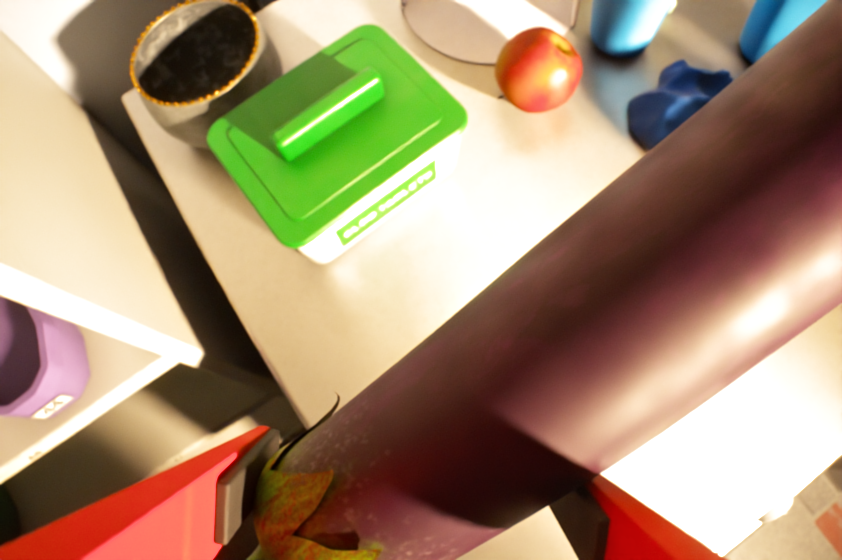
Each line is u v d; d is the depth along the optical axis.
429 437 0.084
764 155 0.082
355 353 0.406
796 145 0.081
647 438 0.088
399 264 0.424
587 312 0.083
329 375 0.403
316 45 0.489
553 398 0.082
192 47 0.467
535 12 0.481
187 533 0.070
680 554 0.061
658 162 0.092
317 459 0.090
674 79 0.429
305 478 0.087
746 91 0.090
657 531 0.069
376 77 0.363
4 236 0.264
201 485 0.075
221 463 0.083
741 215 0.081
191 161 0.463
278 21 0.500
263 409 0.937
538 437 0.082
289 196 0.366
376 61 0.393
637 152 0.438
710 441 0.371
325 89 0.389
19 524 0.651
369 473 0.085
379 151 0.371
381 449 0.085
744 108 0.088
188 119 0.402
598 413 0.082
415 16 0.488
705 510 0.358
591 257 0.087
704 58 0.460
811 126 0.081
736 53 0.460
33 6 0.444
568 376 0.082
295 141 0.358
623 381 0.082
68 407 0.428
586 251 0.088
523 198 0.432
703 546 0.064
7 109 0.358
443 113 0.378
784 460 0.363
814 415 0.370
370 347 0.407
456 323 0.094
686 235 0.083
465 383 0.085
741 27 0.468
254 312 0.420
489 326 0.088
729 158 0.084
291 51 0.489
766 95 0.087
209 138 0.385
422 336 0.407
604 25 0.434
